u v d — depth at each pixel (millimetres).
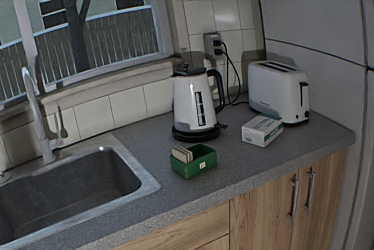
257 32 1281
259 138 956
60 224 847
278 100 1026
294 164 886
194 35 1206
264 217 1004
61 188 1214
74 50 5074
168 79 1273
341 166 1053
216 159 912
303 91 982
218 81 1052
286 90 976
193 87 980
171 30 1221
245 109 1241
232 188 840
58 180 1196
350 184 1073
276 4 1062
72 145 1265
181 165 885
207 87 997
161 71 1250
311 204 1006
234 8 1185
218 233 958
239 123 1136
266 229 1036
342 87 932
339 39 833
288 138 983
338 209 1191
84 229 813
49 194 1207
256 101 1155
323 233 1210
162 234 883
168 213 804
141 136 1192
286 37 1113
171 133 1163
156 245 894
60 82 1201
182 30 1184
